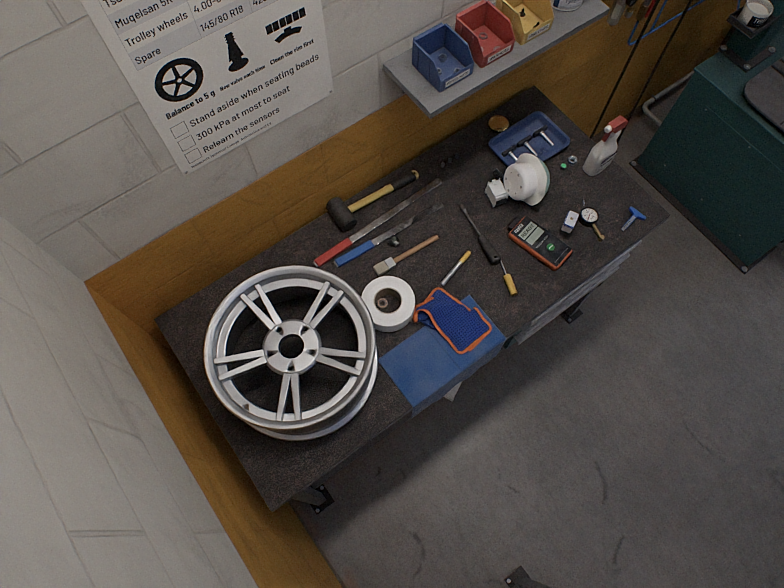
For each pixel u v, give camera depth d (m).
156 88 1.064
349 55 1.323
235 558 1.093
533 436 2.405
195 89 1.123
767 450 2.383
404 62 1.420
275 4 1.082
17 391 0.689
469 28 1.365
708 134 2.458
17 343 0.777
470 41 1.386
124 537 0.710
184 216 1.407
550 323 2.600
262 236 1.701
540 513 2.286
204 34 1.037
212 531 1.068
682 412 2.445
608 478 2.339
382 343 1.619
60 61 0.909
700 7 2.421
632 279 2.687
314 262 1.703
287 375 1.421
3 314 0.794
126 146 1.128
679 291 2.664
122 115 1.065
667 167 2.770
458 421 2.428
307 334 1.461
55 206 1.132
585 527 2.266
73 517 0.624
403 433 2.407
